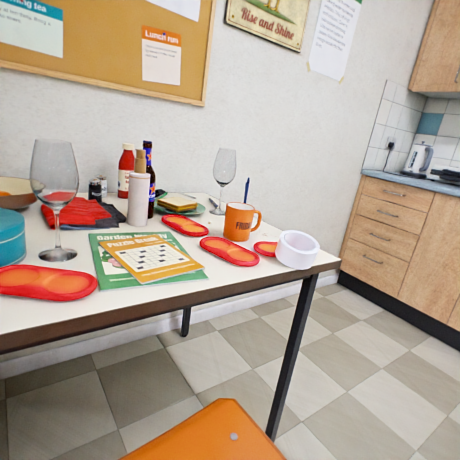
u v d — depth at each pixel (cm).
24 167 99.9
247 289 65.9
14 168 98.4
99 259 63.0
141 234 79.4
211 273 65.6
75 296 48.6
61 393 116.0
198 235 83.9
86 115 105.1
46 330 43.4
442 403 140.7
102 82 102.9
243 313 184.6
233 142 143.9
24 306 46.1
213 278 63.6
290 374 98.5
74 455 96.4
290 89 152.7
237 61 130.8
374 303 221.1
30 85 93.6
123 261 62.9
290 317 188.2
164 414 114.3
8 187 90.5
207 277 62.7
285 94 152.0
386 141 217.8
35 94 95.1
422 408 136.0
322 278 232.1
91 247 67.7
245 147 148.9
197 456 56.5
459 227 171.2
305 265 74.3
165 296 54.5
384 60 187.1
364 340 177.4
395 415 130.2
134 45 105.2
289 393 132.7
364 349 169.5
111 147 113.3
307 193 188.3
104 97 106.4
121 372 129.5
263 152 156.6
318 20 147.5
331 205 207.3
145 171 82.8
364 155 209.6
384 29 177.5
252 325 174.7
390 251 202.9
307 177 183.1
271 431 105.5
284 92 151.2
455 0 185.1
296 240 80.6
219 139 138.9
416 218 188.6
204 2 113.7
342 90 174.7
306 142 172.3
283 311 193.4
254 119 146.3
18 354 119.6
